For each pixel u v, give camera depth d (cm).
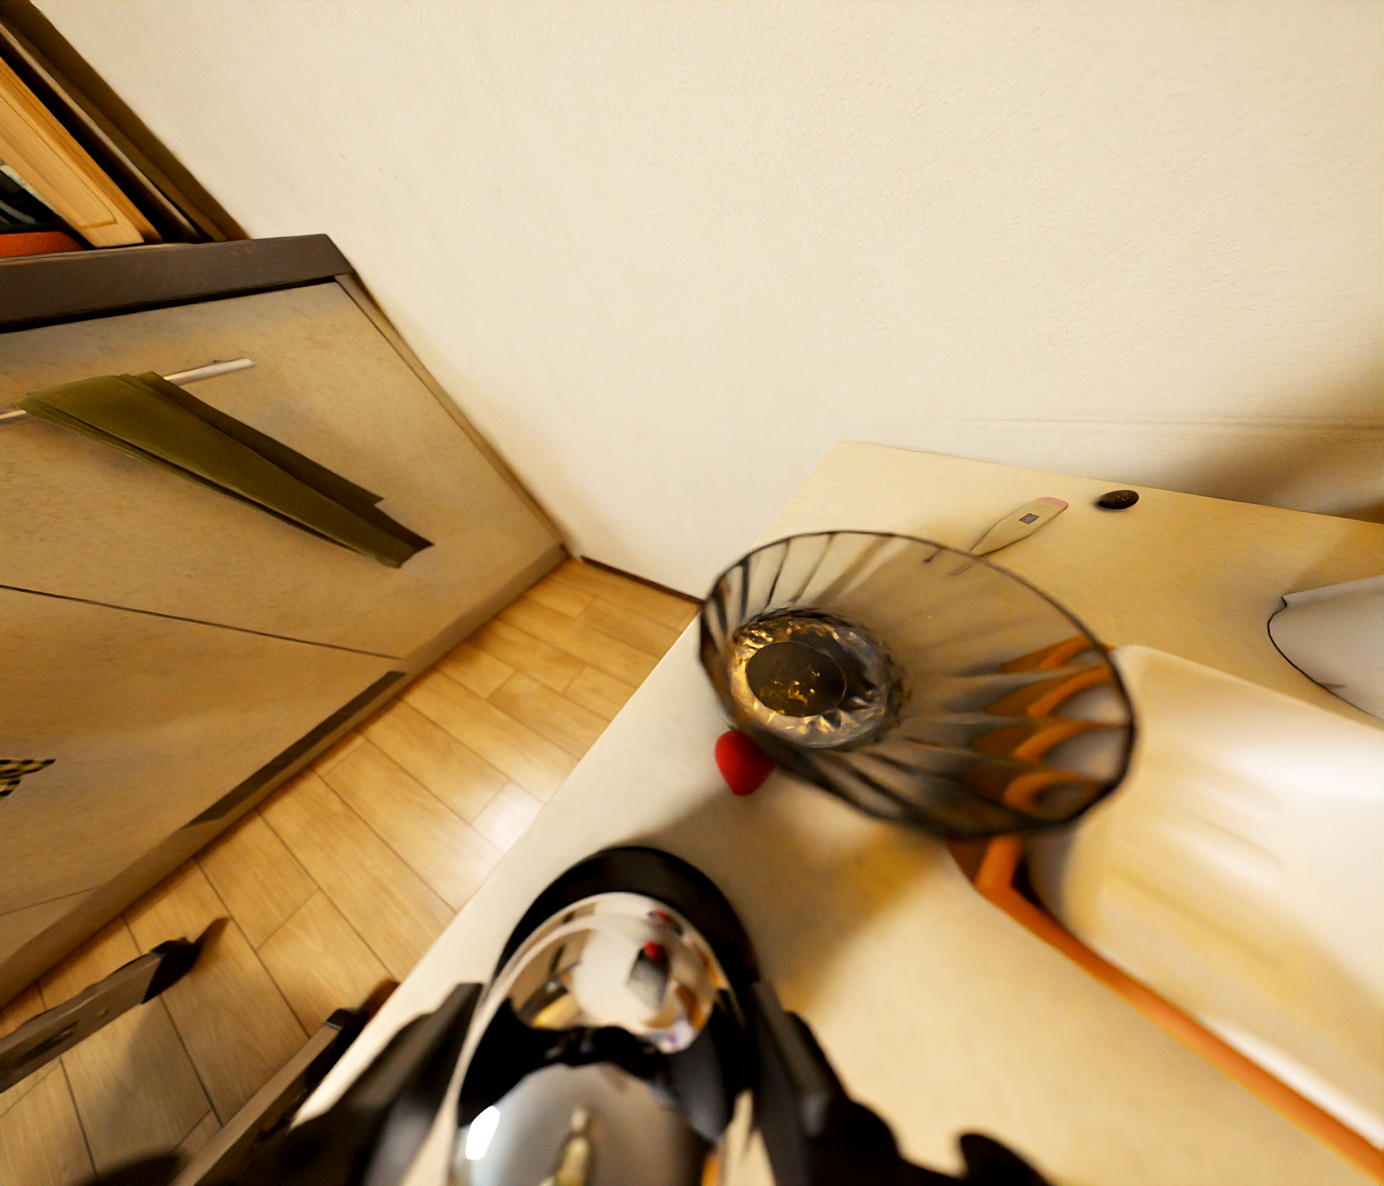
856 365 25.5
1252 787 9.5
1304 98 11.8
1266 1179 6.9
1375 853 8.0
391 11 19.7
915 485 23.5
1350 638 12.6
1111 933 6.4
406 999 9.2
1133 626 15.3
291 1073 41.8
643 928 8.2
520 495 79.6
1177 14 11.6
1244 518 19.5
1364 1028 6.6
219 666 49.9
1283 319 15.9
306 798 71.2
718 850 11.0
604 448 49.9
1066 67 13.1
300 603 54.2
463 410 58.4
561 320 33.4
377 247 35.4
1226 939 7.7
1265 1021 6.0
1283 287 15.2
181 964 54.1
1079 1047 8.1
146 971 50.8
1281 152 12.8
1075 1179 7.0
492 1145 5.6
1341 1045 6.6
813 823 11.3
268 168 32.7
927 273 19.6
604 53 17.7
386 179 28.6
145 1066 49.0
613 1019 6.5
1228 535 18.7
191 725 50.9
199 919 59.4
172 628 43.9
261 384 39.4
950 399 24.8
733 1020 7.4
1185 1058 7.9
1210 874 8.5
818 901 10.0
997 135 14.9
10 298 26.1
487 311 36.5
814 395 28.9
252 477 38.8
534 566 104.2
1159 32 11.9
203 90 28.7
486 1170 5.4
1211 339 17.3
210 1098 46.9
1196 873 8.5
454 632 91.2
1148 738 10.6
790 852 10.8
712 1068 6.4
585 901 9.0
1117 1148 7.2
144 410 31.7
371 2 19.7
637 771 12.6
